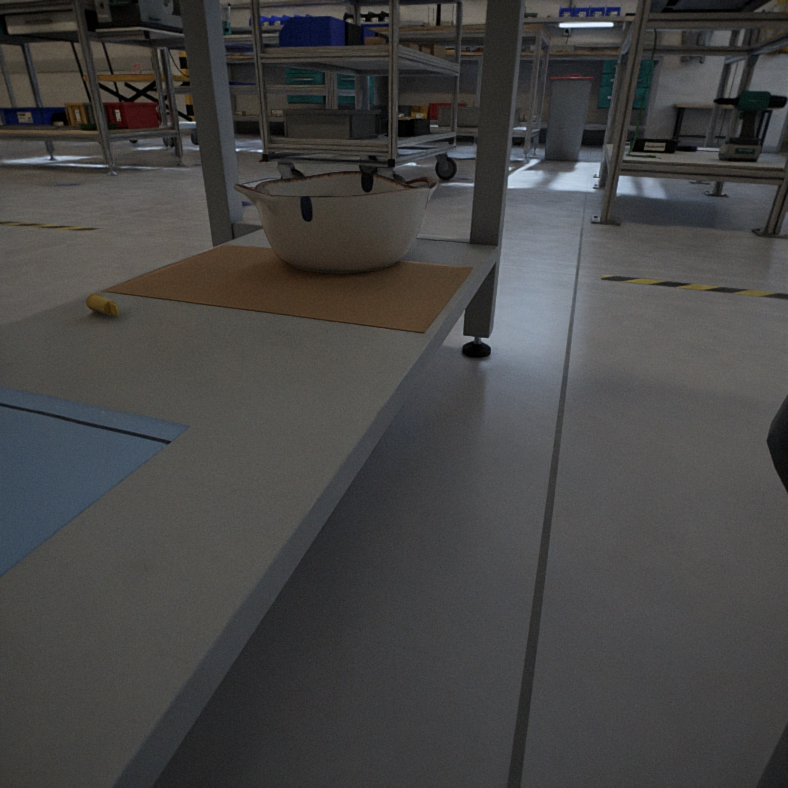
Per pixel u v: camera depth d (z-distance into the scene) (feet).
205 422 1.193
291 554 0.899
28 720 0.609
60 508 0.934
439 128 13.825
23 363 1.448
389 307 1.873
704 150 8.031
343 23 7.337
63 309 1.828
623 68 8.653
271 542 0.870
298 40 7.206
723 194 8.971
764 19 5.350
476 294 2.880
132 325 1.703
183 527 0.897
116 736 0.597
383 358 1.503
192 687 0.672
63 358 1.479
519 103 21.161
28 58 12.111
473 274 2.259
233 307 1.858
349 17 21.287
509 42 2.328
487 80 2.419
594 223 6.578
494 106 2.457
